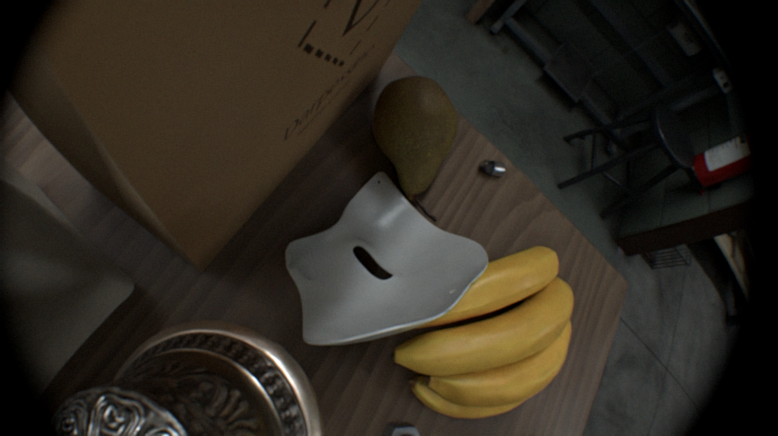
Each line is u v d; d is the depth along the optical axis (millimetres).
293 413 110
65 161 232
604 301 393
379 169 330
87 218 229
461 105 1473
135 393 73
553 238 389
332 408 253
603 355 369
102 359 208
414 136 281
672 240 1382
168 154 91
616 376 1368
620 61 1819
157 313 230
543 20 1923
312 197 297
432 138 282
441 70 1492
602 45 1819
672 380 1514
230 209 198
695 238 1297
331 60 171
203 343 116
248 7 76
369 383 269
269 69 113
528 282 241
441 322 240
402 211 316
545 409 320
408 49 1457
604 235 1587
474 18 1652
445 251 268
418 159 294
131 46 53
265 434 98
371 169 327
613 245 1593
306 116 208
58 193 225
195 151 105
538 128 1624
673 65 1640
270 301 260
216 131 109
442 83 1470
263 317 255
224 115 106
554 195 1527
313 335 190
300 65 136
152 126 75
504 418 302
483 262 230
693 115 1669
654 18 1542
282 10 91
